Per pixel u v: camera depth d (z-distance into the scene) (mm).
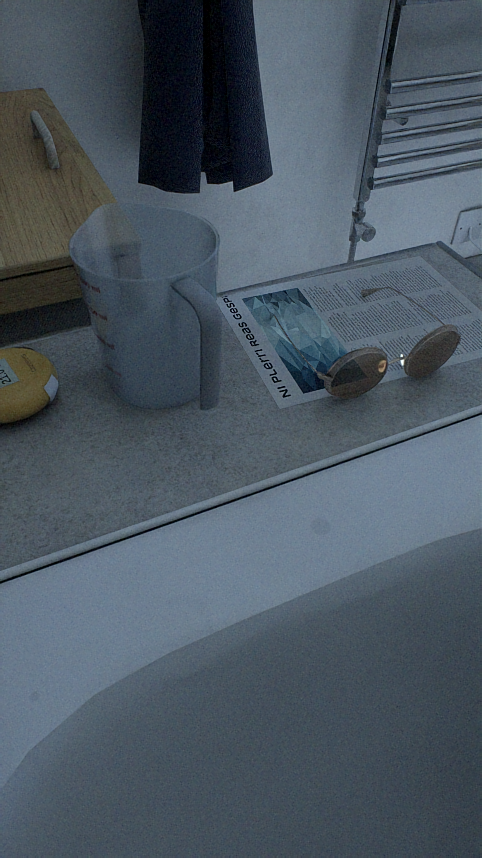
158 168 917
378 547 401
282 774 514
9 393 452
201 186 1101
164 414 486
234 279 1280
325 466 448
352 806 579
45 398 465
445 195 1370
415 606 443
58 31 848
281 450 460
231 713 419
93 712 337
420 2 939
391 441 466
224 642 367
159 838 466
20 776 311
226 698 403
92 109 936
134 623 359
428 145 1254
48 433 469
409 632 466
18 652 346
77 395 500
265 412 490
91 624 358
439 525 415
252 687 410
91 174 653
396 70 1107
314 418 486
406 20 1050
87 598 370
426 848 606
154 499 425
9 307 549
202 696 387
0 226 567
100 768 362
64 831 358
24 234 557
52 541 399
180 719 390
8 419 453
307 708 472
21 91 844
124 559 390
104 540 397
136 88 942
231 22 790
